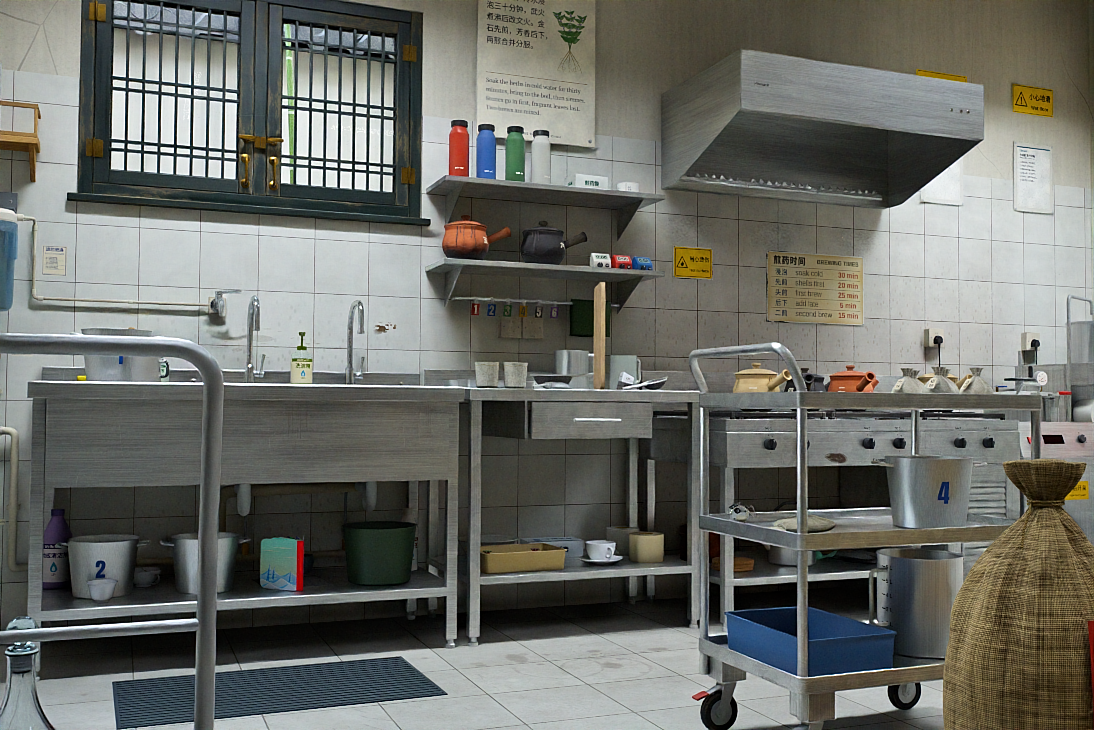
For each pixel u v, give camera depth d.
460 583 4.114
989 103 5.167
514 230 4.241
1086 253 5.372
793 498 4.686
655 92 4.494
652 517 4.363
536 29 4.272
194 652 3.431
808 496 4.715
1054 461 1.919
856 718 2.746
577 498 4.306
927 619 2.543
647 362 4.441
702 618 2.641
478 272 4.101
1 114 3.576
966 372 5.065
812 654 2.322
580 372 4.091
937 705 2.872
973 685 1.789
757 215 4.662
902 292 4.940
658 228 4.480
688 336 4.517
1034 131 5.268
